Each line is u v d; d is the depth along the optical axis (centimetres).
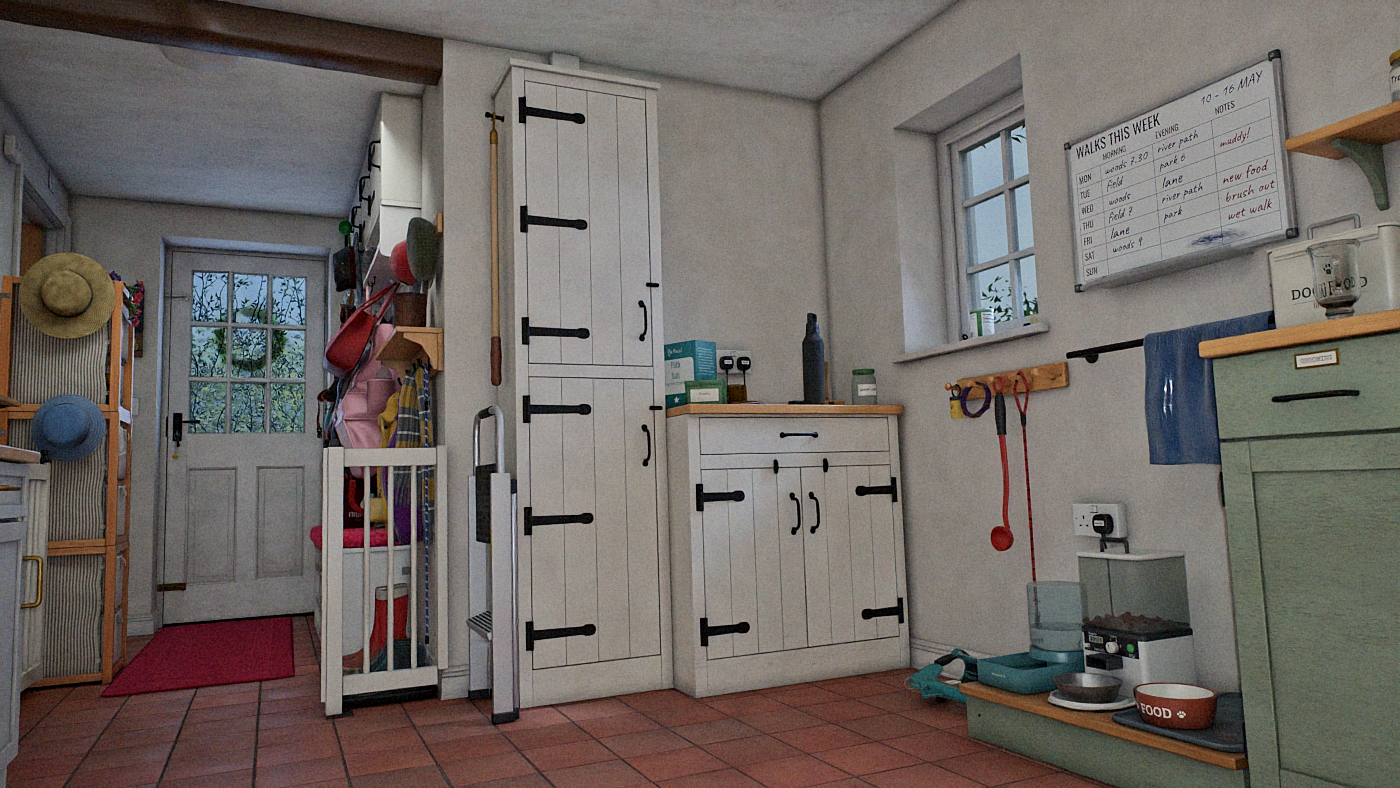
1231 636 210.4
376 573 357.3
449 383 300.2
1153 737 178.5
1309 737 151.0
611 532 290.2
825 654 299.1
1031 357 267.2
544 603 278.8
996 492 279.5
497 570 260.1
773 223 359.8
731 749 224.1
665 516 298.5
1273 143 201.9
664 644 293.7
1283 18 201.3
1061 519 256.3
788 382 355.1
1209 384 204.5
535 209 290.8
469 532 291.1
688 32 313.2
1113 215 240.3
